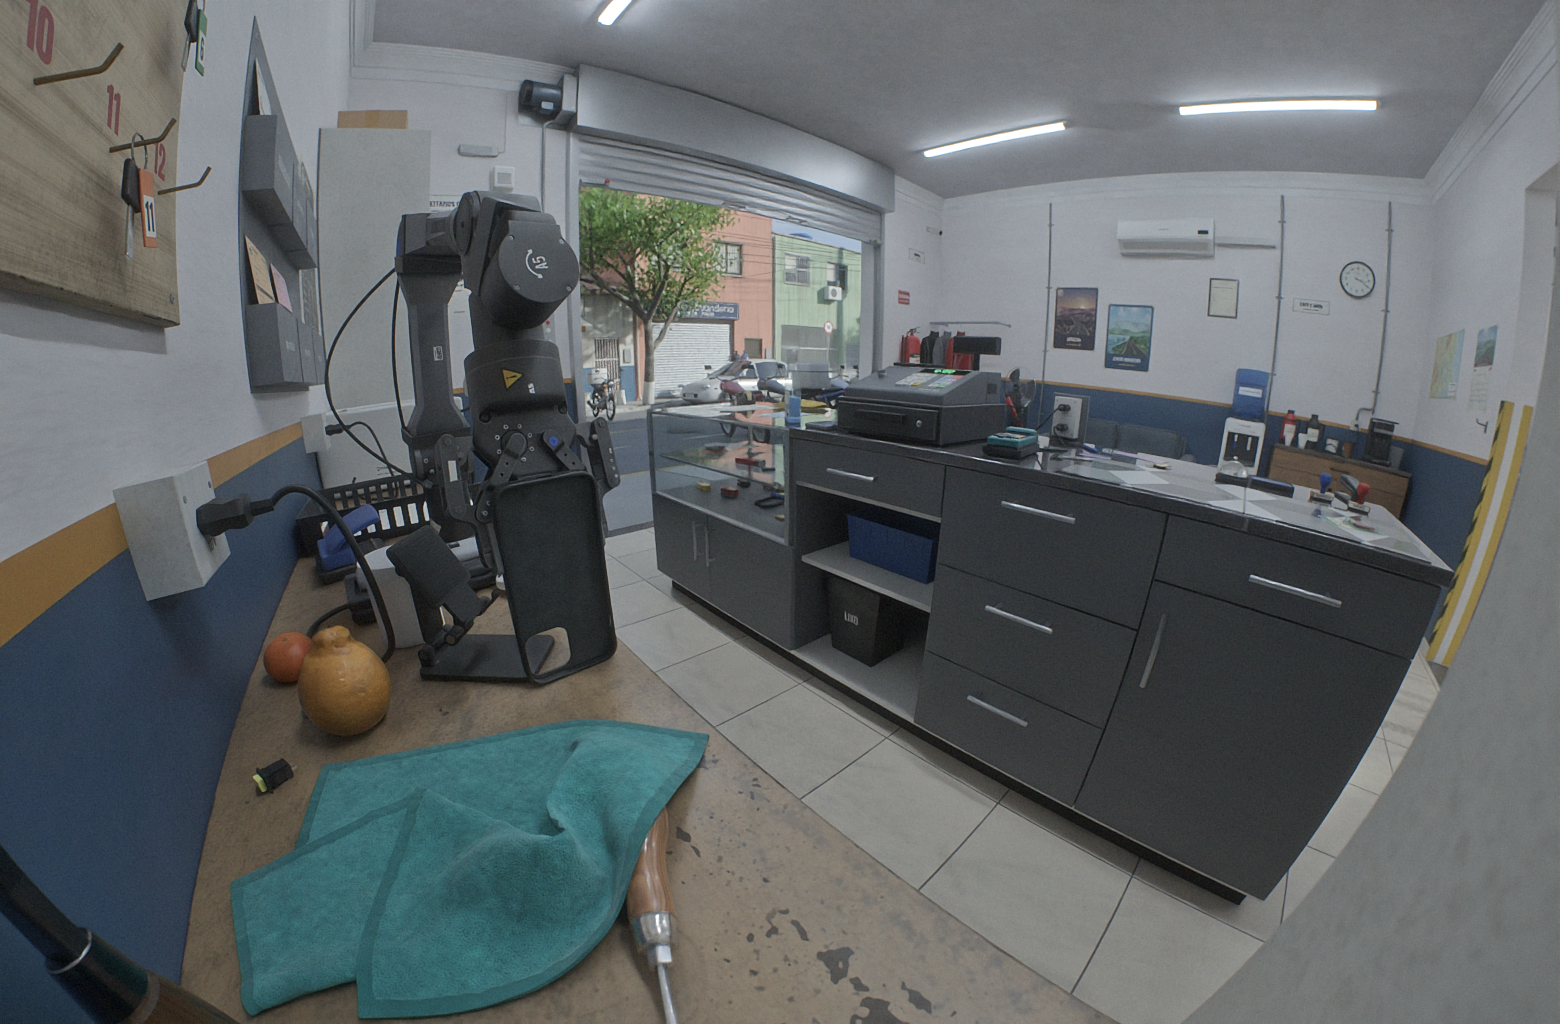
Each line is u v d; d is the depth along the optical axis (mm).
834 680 1783
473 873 189
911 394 1295
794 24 1945
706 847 242
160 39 133
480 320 325
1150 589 882
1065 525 988
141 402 209
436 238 412
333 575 536
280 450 603
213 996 105
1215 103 1895
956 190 4360
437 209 2121
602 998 160
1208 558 770
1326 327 2517
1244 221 2763
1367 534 594
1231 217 2830
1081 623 996
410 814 227
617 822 225
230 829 191
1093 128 2643
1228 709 766
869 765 1418
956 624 1258
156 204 186
